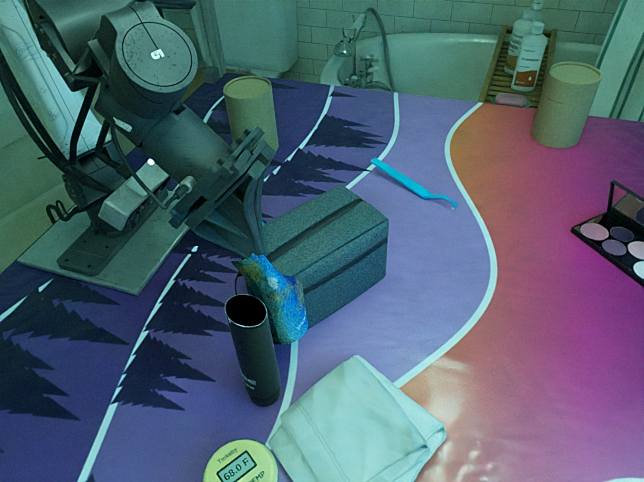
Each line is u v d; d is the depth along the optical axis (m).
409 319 0.638
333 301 0.628
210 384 0.586
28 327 0.660
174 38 0.364
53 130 0.635
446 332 0.621
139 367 0.607
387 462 0.485
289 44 2.171
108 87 0.405
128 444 0.539
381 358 0.599
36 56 0.587
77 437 0.547
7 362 0.622
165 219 0.790
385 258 0.664
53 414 0.568
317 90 1.090
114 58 0.351
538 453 0.510
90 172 0.658
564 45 1.812
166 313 0.665
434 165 0.872
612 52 1.231
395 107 1.021
